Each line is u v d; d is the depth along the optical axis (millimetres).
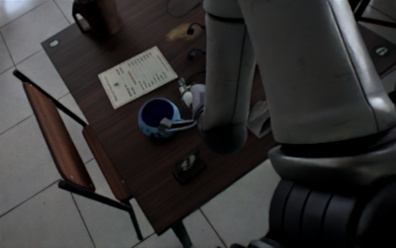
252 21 248
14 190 1674
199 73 841
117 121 848
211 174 711
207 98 416
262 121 743
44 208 1578
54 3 2488
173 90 858
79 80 961
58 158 756
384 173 186
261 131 710
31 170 1715
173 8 1030
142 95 874
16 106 1996
